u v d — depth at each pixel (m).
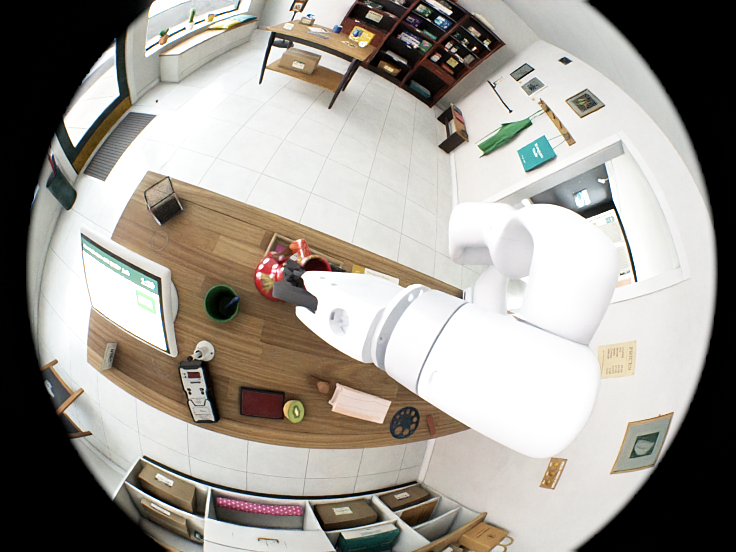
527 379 0.075
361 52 1.319
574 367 0.065
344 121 1.981
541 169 1.416
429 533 0.690
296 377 0.466
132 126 0.751
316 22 1.798
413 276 0.712
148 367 0.277
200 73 1.173
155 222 0.352
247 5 0.922
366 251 0.644
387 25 1.841
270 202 1.429
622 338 0.583
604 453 0.321
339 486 1.120
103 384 0.435
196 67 1.095
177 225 0.387
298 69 1.526
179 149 1.080
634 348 0.476
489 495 0.806
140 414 0.580
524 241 0.207
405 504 1.015
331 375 0.509
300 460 1.078
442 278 2.107
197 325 0.377
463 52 2.044
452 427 0.658
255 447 0.968
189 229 0.405
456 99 3.045
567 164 1.140
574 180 3.569
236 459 0.864
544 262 0.108
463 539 0.498
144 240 0.329
